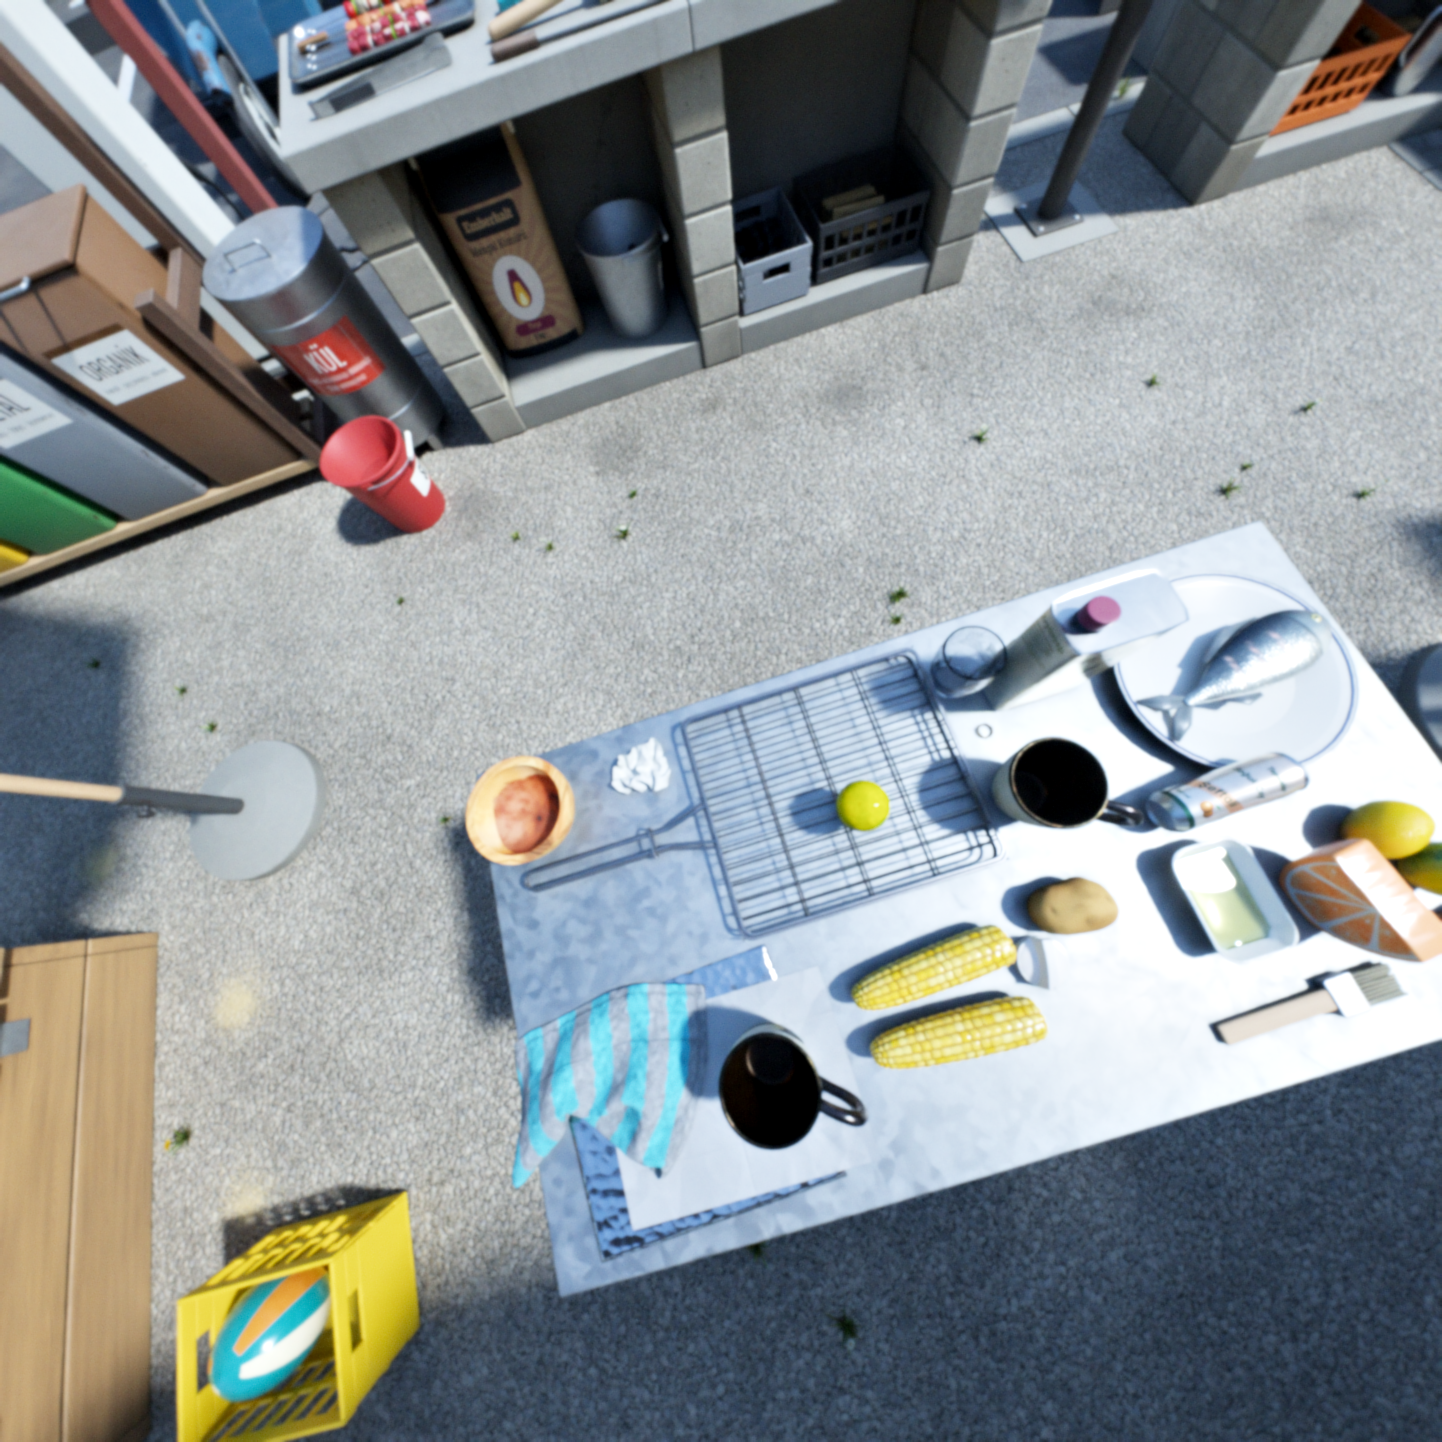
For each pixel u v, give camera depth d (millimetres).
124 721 1665
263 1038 1333
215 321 1531
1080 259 1707
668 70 1081
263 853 1417
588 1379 1063
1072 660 444
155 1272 1213
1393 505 1357
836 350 1723
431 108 1015
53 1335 1039
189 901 1463
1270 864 524
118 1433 1079
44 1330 1030
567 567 1614
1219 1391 946
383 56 1059
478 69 1008
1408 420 1417
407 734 1523
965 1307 1023
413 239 1220
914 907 553
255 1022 1347
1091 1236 1030
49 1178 1104
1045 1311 1007
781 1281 1070
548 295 1585
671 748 634
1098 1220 1035
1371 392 1453
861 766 601
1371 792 531
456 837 1418
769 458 1635
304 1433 914
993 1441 965
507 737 1481
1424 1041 471
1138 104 1760
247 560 1788
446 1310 1125
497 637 1576
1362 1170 1006
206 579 1788
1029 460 1522
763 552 1544
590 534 1638
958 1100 502
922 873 562
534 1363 1081
